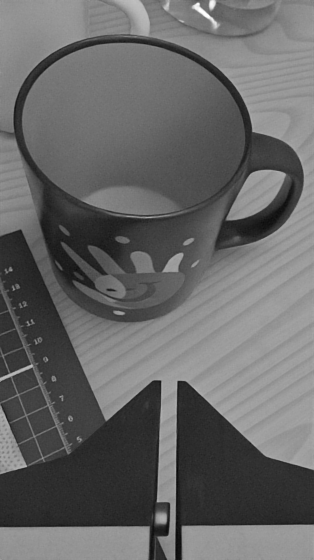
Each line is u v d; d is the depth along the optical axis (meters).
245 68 0.321
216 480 0.083
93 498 0.077
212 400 0.228
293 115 0.311
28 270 0.235
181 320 0.241
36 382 0.214
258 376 0.236
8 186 0.256
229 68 0.319
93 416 0.213
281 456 0.223
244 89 0.313
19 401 0.210
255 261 0.262
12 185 0.256
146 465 0.087
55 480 0.082
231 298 0.251
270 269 0.262
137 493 0.079
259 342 0.244
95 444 0.094
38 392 0.213
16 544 0.066
